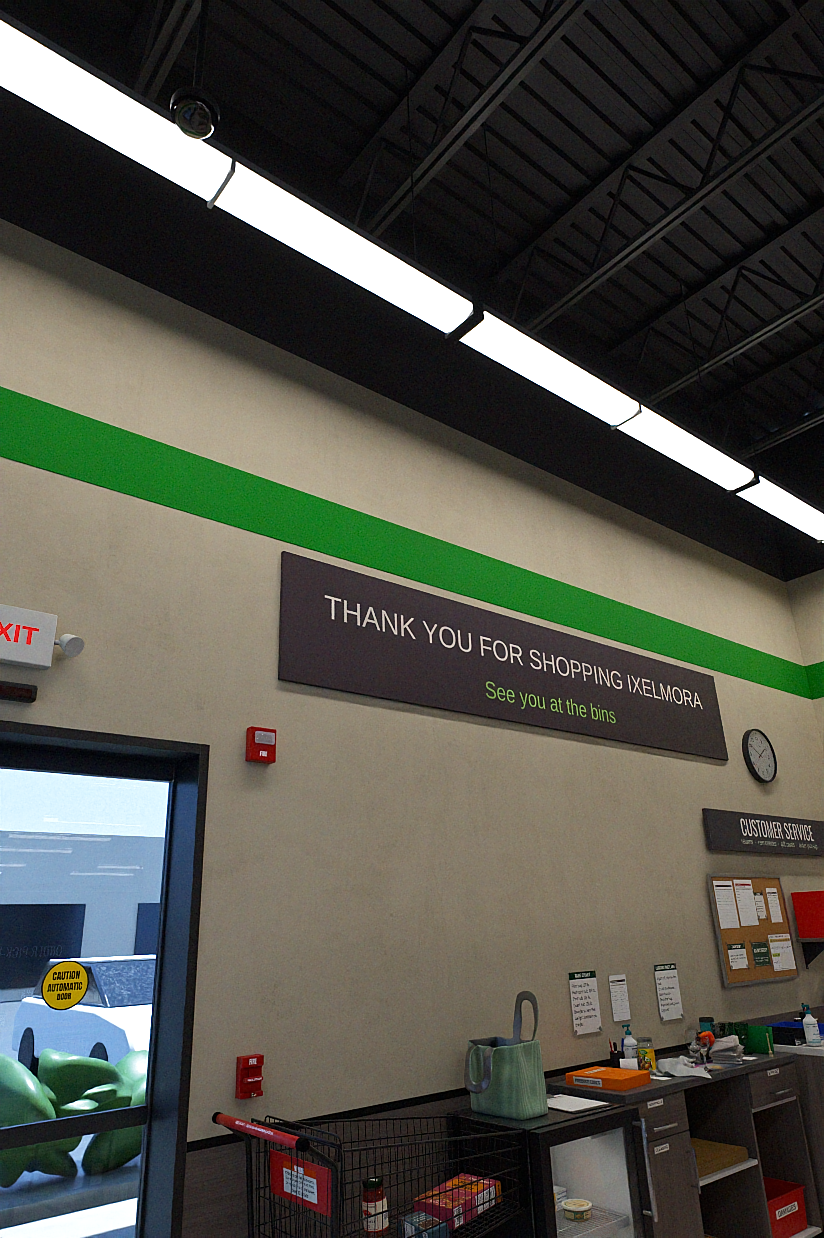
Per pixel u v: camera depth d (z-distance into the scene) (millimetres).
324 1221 2872
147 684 3082
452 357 5025
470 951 3667
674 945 4611
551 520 5158
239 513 3605
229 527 3551
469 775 4005
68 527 3076
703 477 6794
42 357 3230
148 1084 2860
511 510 4918
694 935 4758
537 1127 3001
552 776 4397
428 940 3539
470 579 4469
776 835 5617
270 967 3042
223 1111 2774
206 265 3950
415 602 4109
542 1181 2866
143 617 3157
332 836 3393
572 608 4999
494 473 4926
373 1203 2760
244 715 3306
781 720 6318
